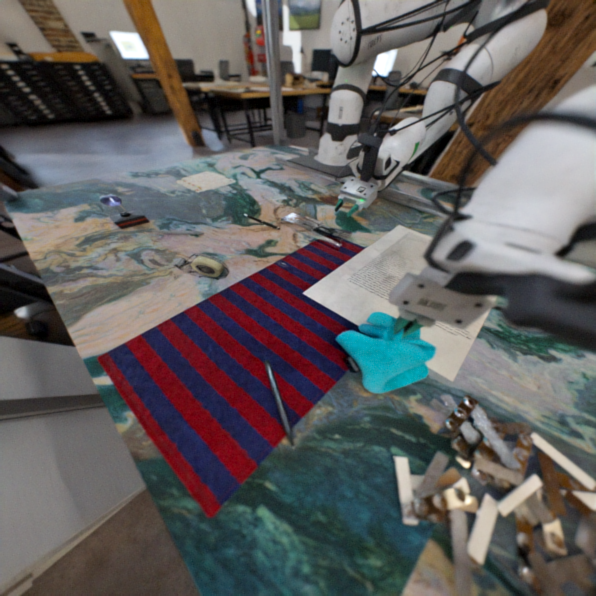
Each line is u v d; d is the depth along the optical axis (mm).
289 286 384
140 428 236
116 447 564
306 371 281
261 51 4883
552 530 188
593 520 192
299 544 183
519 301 87
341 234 504
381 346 237
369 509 198
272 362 288
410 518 190
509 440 238
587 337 75
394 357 229
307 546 182
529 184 136
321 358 293
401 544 184
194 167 789
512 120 79
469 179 1297
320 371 281
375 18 424
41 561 349
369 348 241
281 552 180
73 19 3671
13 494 350
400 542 185
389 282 397
